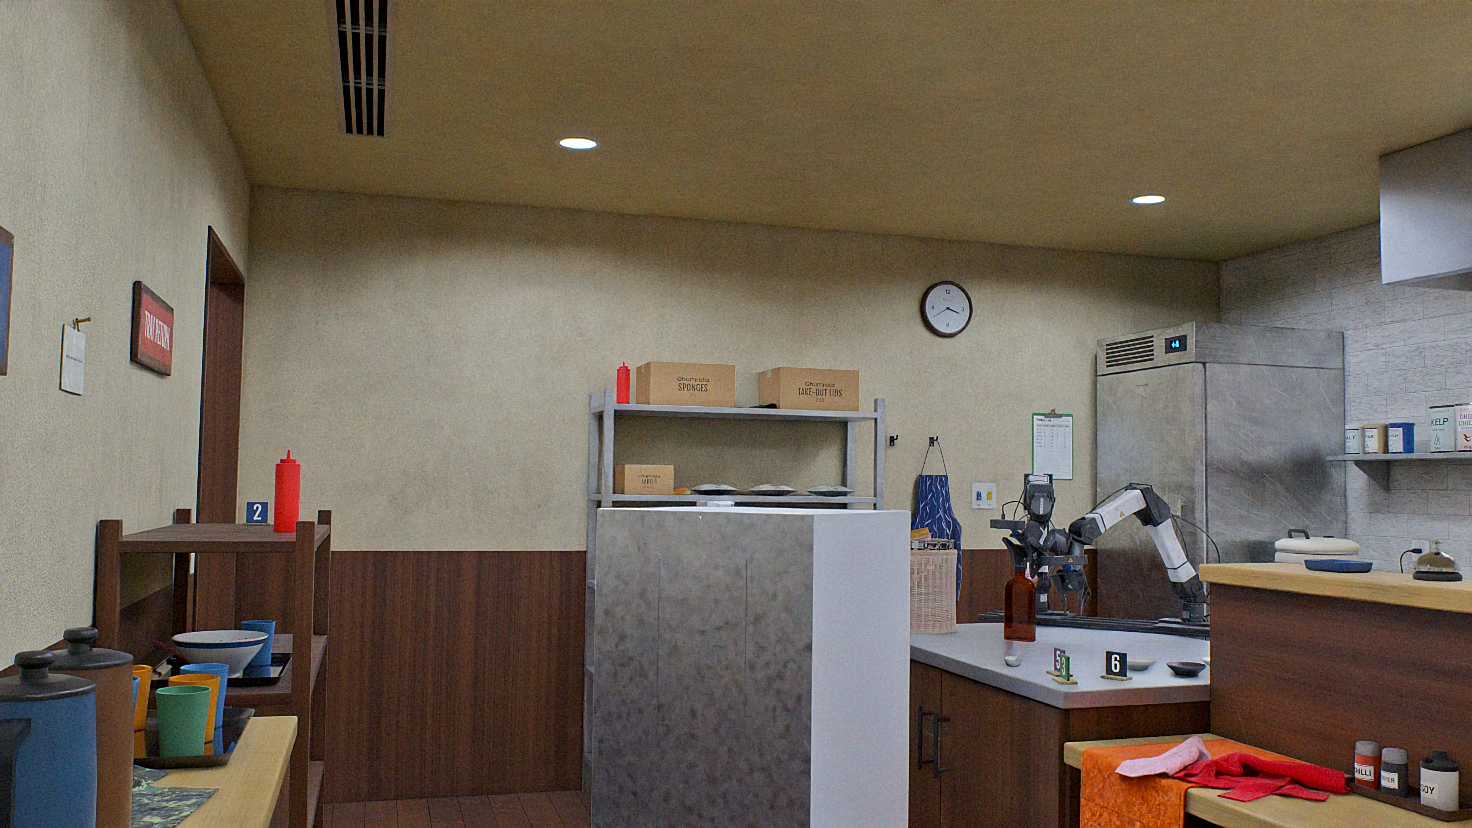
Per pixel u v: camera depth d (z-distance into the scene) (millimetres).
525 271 5022
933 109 3675
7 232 1613
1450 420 4564
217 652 2426
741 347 5283
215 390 4482
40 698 1033
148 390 2751
